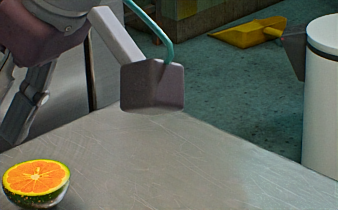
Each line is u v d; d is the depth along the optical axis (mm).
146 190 678
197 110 2653
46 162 671
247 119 2586
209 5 3210
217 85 2814
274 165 705
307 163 2239
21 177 651
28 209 637
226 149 733
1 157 732
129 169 709
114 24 408
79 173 706
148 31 3250
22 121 505
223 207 652
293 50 2148
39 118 809
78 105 841
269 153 724
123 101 391
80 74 830
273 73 2886
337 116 2092
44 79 486
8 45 426
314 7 3467
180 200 663
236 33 3072
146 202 662
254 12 3430
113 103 825
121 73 395
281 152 2396
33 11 420
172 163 716
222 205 654
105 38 404
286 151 2400
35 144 752
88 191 680
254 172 697
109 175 701
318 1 3533
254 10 3426
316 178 684
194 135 758
